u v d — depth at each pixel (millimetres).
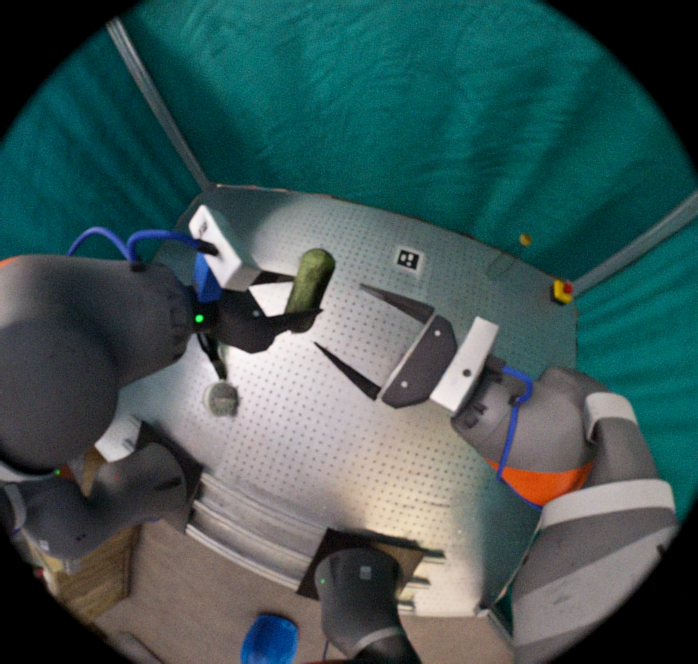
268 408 579
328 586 323
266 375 606
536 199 453
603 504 56
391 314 641
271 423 567
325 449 543
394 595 291
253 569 407
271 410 577
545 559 61
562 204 410
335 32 230
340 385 590
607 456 77
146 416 577
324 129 522
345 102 418
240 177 808
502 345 597
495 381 205
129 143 426
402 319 635
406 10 149
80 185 344
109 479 296
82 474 654
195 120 513
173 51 236
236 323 203
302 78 366
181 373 616
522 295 642
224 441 554
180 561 1011
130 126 387
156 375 617
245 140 599
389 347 614
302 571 430
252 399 588
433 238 717
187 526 448
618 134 150
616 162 203
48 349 52
